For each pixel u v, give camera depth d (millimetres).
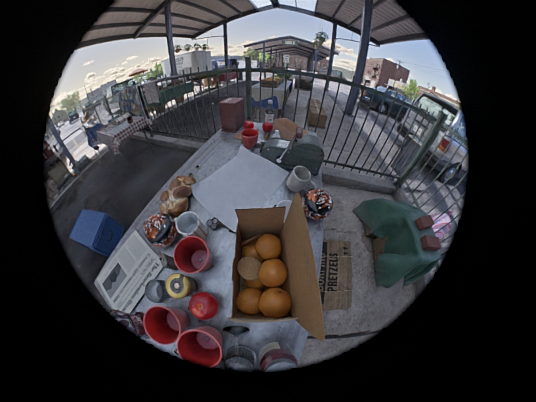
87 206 1038
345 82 924
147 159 1946
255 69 1112
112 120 1396
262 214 265
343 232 1070
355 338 285
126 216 1104
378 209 926
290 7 4816
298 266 183
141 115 1766
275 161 670
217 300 248
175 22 4498
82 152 2221
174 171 1739
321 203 427
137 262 280
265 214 266
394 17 1650
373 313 402
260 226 332
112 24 1848
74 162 1675
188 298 239
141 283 230
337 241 981
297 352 118
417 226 491
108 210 1099
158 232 329
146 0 1852
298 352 117
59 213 718
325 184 1574
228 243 395
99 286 153
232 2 4224
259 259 306
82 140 2979
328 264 832
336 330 396
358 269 759
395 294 443
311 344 349
